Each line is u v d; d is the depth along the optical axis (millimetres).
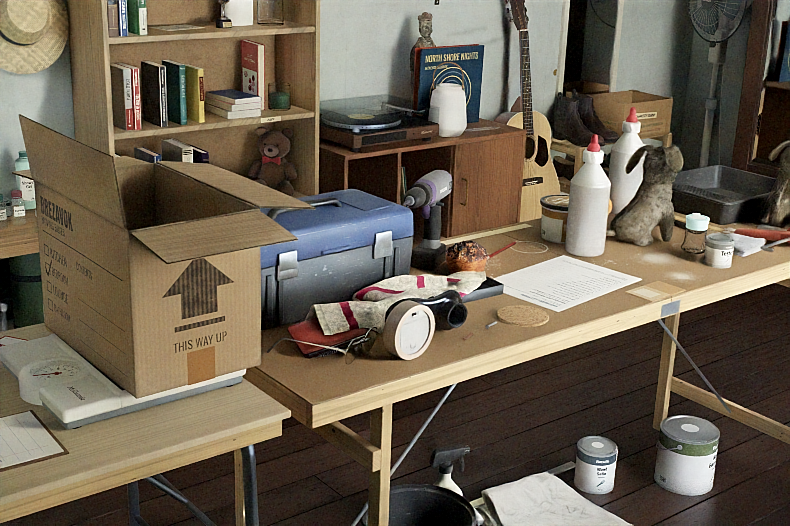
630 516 2829
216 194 1766
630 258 2485
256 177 4135
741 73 5379
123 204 1907
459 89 4193
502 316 2098
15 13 3298
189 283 1629
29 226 3367
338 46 4244
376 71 4390
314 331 1925
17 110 3541
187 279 1625
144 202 1933
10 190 3599
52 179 1712
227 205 1744
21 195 3356
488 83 4784
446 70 4310
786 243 2633
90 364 1744
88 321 1718
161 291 1602
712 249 2433
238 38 3926
